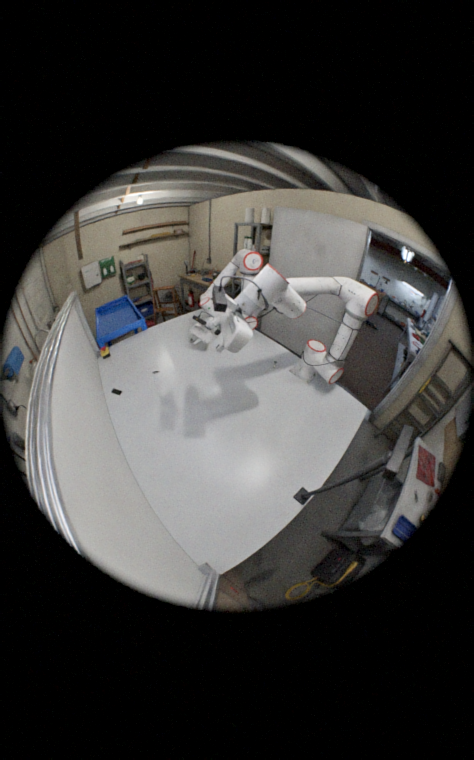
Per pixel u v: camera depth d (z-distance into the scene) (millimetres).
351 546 701
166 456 676
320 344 927
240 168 817
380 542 527
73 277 1783
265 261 1986
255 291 413
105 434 565
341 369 806
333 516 1079
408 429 210
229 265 979
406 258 1628
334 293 649
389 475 169
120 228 1833
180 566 274
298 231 1235
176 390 934
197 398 905
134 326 1289
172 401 882
